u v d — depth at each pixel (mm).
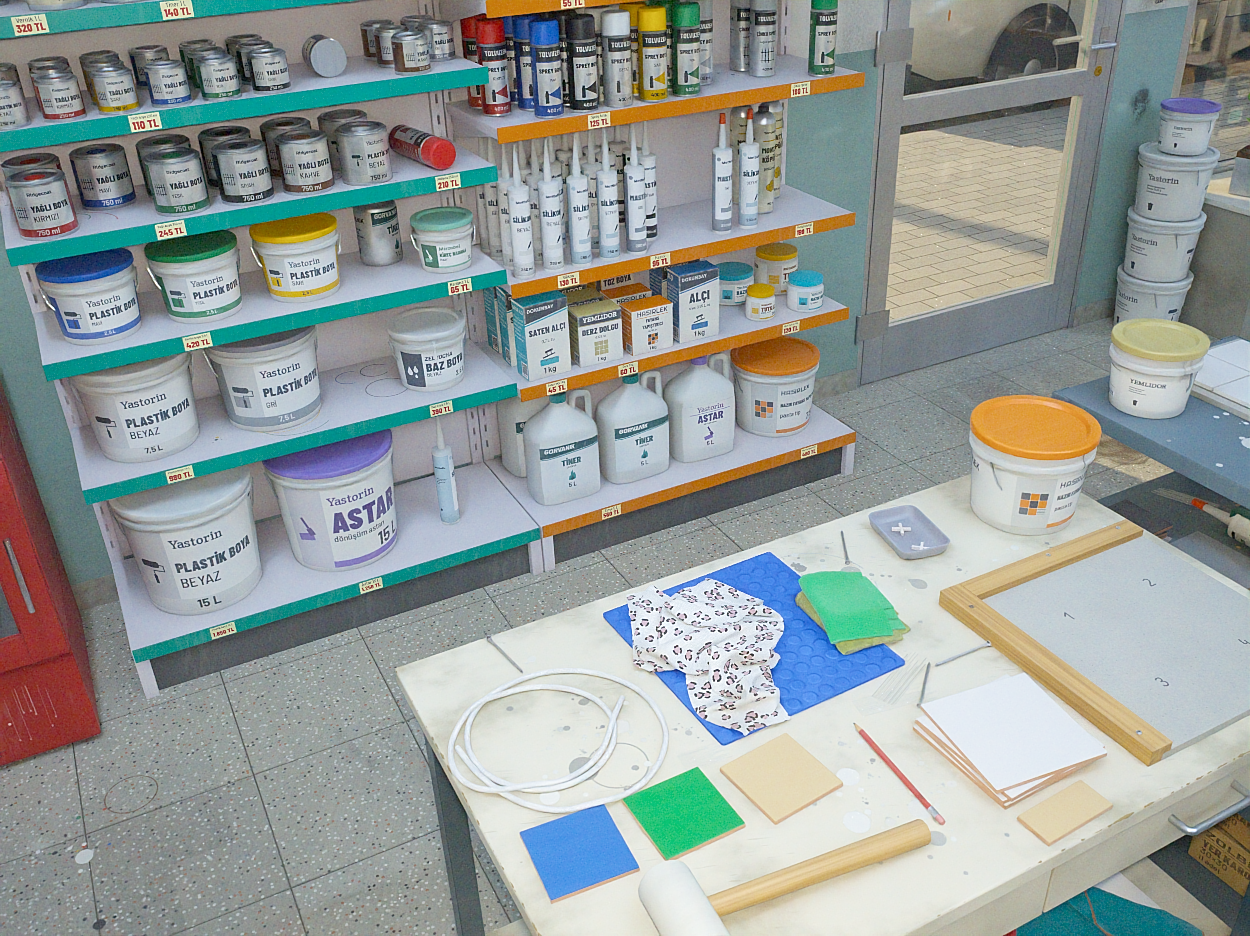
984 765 1276
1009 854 1202
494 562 2916
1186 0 3781
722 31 3001
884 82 3357
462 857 1640
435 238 2565
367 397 2736
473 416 3143
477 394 2731
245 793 2336
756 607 1550
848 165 3427
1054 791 1276
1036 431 1693
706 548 3053
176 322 2422
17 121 2062
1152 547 1660
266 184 2327
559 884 1180
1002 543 1704
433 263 2609
